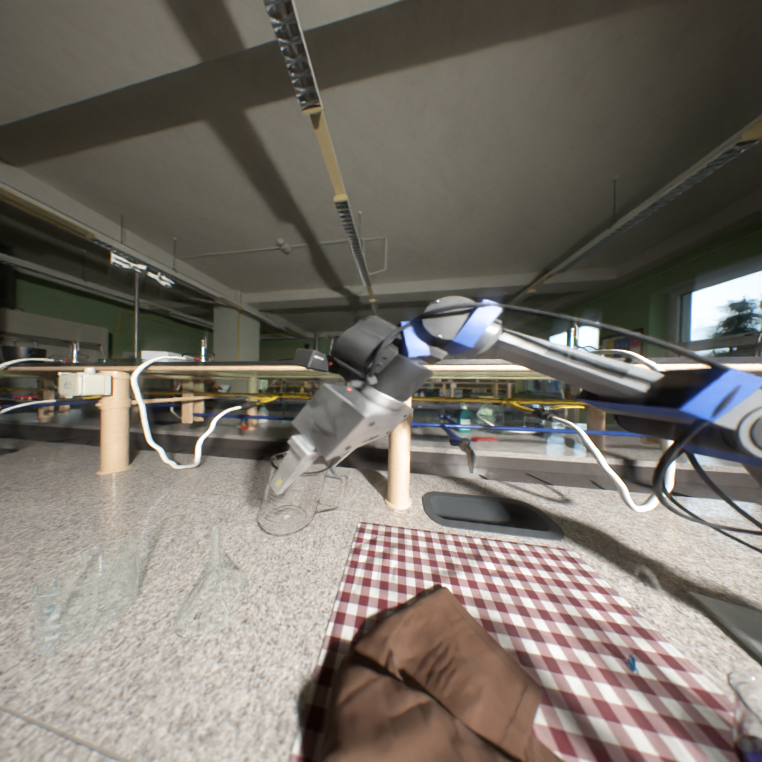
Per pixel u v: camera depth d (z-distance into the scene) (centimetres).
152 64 98.8
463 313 16.9
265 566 29.0
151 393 92.6
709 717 16.1
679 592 26.0
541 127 135.1
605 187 175.3
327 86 117.6
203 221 217.6
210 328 581.5
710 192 178.7
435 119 131.7
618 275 286.9
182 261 290.0
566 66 109.2
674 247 228.7
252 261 288.5
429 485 52.9
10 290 267.3
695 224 212.7
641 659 19.5
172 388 256.6
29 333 257.2
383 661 18.3
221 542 33.3
